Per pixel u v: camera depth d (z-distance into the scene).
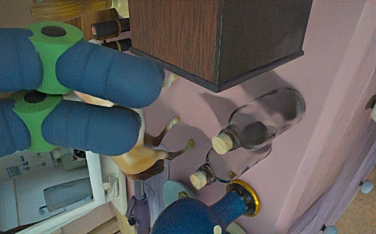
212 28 0.175
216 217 0.309
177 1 0.191
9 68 0.066
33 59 0.068
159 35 0.220
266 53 0.214
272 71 0.281
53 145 0.082
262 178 0.343
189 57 0.202
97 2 0.325
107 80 0.070
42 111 0.074
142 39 0.241
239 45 0.188
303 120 0.273
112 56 0.071
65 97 0.545
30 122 0.075
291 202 0.327
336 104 0.250
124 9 0.346
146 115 0.519
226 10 0.167
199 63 0.196
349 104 0.306
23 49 0.067
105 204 0.958
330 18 0.223
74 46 0.071
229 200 0.357
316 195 0.411
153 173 0.417
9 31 0.067
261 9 0.188
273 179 0.330
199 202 0.320
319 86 0.249
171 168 0.515
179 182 0.477
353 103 0.307
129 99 0.071
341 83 0.238
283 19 0.211
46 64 0.071
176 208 0.315
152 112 0.498
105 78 0.070
